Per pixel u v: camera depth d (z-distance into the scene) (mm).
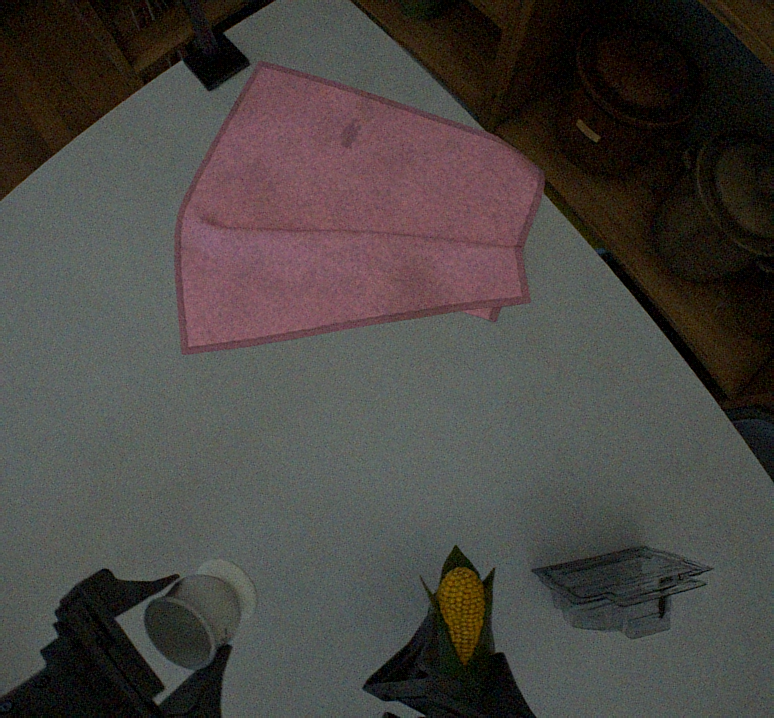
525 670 559
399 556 578
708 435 595
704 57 878
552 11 789
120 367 608
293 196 635
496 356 609
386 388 604
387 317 614
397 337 612
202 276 622
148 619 336
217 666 315
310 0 681
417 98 656
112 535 581
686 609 566
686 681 553
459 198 635
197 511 585
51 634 563
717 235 847
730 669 554
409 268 619
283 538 581
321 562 578
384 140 646
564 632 565
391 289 618
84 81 1606
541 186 638
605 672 557
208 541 581
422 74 661
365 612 570
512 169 640
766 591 567
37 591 570
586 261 625
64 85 1605
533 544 580
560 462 592
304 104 654
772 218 786
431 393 603
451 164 641
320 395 603
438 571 576
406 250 618
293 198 635
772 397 887
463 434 597
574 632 565
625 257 1041
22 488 588
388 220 631
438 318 615
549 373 606
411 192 636
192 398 603
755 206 787
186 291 619
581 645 562
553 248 627
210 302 617
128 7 1040
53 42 1635
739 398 984
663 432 596
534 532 581
